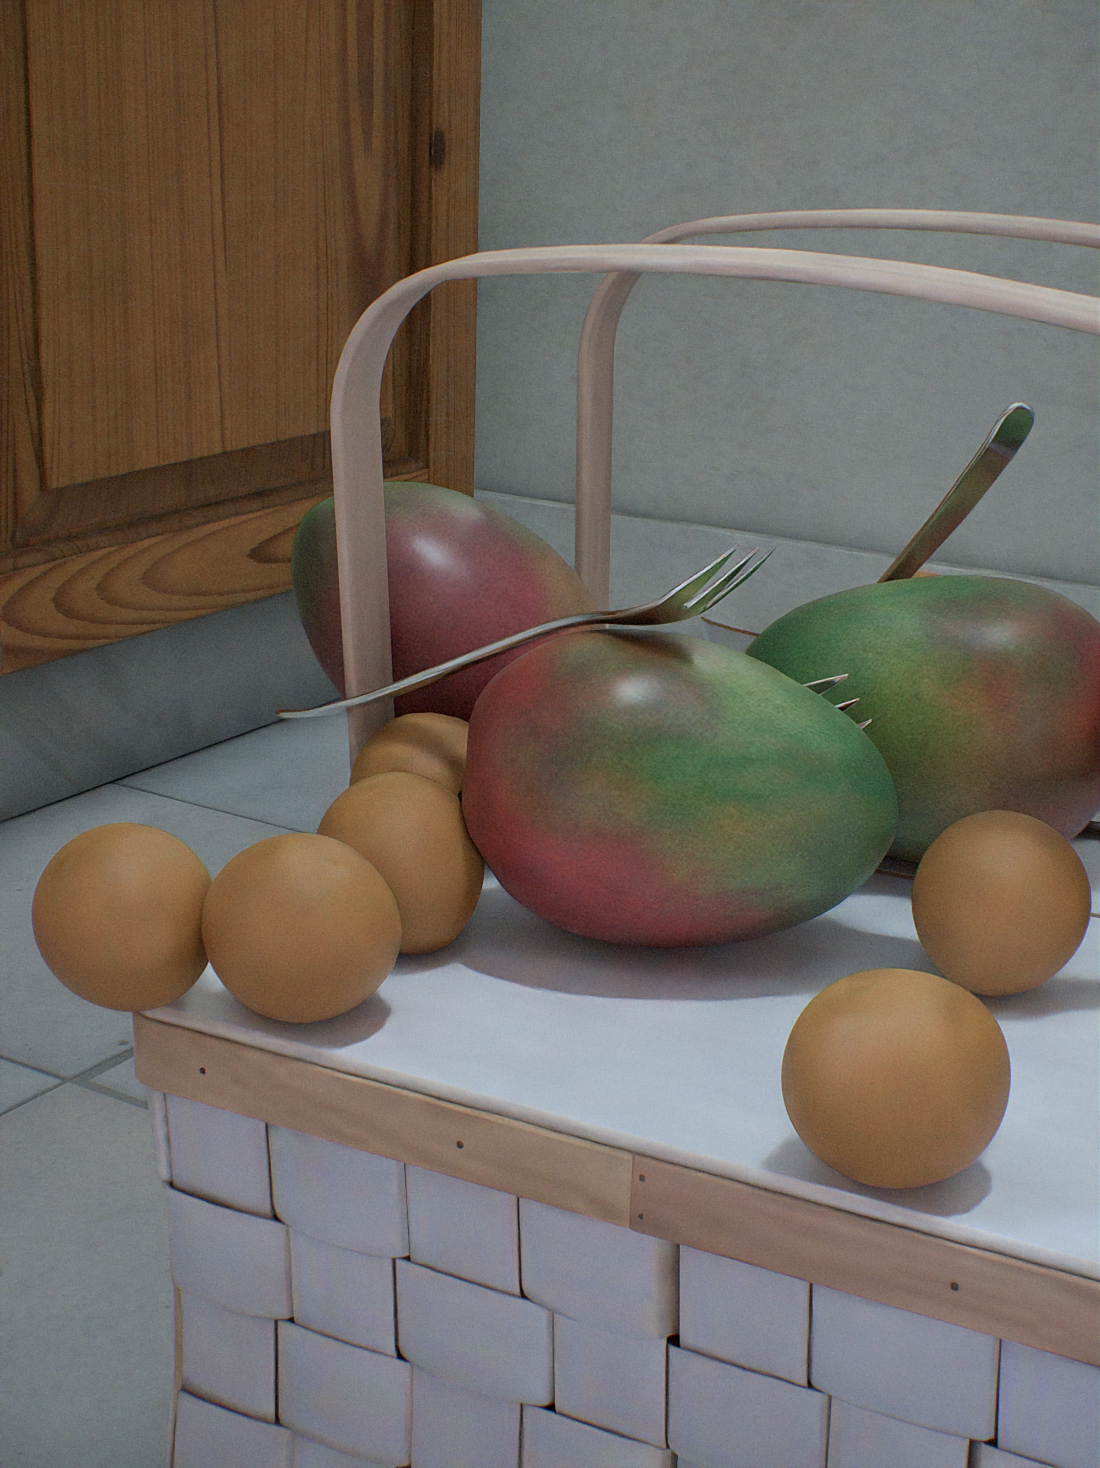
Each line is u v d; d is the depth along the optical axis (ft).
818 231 5.145
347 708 2.319
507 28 5.456
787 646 2.315
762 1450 1.869
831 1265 1.763
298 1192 2.034
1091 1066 1.968
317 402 4.804
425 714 2.330
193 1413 2.178
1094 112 4.750
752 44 5.126
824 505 5.296
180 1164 2.106
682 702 2.013
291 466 4.812
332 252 4.757
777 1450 1.863
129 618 4.430
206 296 4.455
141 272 4.292
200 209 4.397
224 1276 2.107
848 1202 1.745
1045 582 5.009
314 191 4.673
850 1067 1.673
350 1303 2.056
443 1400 2.035
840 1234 1.752
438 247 5.057
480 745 2.073
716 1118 1.857
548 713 2.018
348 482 2.267
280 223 4.601
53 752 4.518
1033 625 2.260
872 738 2.271
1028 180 4.858
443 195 5.038
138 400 4.347
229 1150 2.067
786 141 5.136
